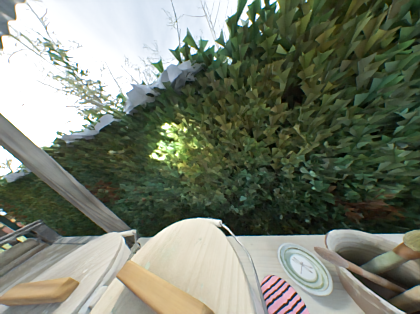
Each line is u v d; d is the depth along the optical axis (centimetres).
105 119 46.8
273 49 28.2
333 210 45.9
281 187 44.4
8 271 54.9
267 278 23.9
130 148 55.3
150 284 13.3
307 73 27.7
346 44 25.4
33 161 39.6
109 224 50.2
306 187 42.6
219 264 15.0
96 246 28.2
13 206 122.5
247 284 12.4
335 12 24.8
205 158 45.6
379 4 22.3
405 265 15.9
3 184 100.8
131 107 42.7
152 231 81.8
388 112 28.3
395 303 14.4
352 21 23.0
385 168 34.3
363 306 16.0
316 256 24.7
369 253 18.9
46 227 66.2
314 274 21.9
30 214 122.7
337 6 24.3
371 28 23.3
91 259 24.3
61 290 17.4
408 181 33.1
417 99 27.2
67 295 17.6
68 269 23.7
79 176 75.2
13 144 37.6
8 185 101.3
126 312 13.4
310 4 28.2
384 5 24.7
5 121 38.3
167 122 46.2
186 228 23.7
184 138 43.4
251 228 62.0
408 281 16.8
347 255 20.8
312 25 26.2
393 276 18.2
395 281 18.2
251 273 25.7
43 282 19.3
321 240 27.2
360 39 24.7
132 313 13.1
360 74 26.6
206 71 35.3
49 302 17.5
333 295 19.2
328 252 14.7
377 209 40.7
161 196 65.7
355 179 39.2
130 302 14.2
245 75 32.4
